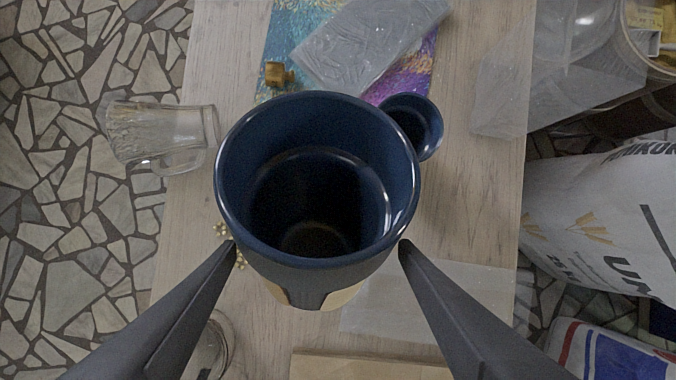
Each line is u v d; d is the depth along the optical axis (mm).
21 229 1285
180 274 491
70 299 1273
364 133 167
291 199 220
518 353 76
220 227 497
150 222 1300
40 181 1300
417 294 122
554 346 1251
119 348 76
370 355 483
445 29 527
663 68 807
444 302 100
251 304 491
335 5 519
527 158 1357
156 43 1347
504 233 508
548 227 988
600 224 822
